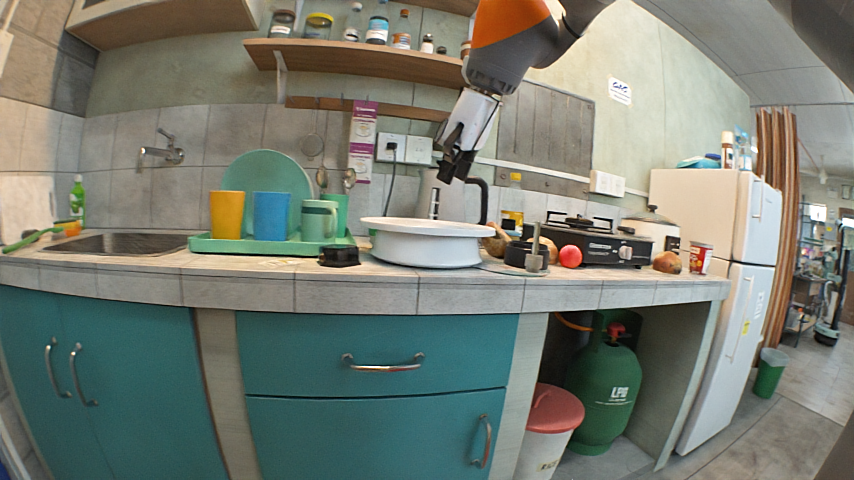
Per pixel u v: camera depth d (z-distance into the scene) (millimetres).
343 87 956
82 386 393
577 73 1173
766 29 1284
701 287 802
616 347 1102
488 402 651
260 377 513
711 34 1765
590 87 1201
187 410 479
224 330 499
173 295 436
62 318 365
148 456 459
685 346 980
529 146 1162
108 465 424
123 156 755
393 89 1001
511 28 442
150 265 417
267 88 887
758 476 784
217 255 552
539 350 685
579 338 1383
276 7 829
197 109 819
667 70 1319
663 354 1076
